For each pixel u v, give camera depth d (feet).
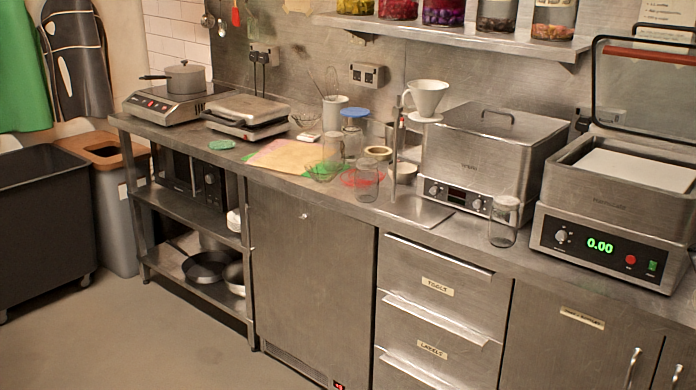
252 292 8.023
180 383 7.854
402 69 7.557
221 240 8.035
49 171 9.920
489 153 5.552
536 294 5.161
